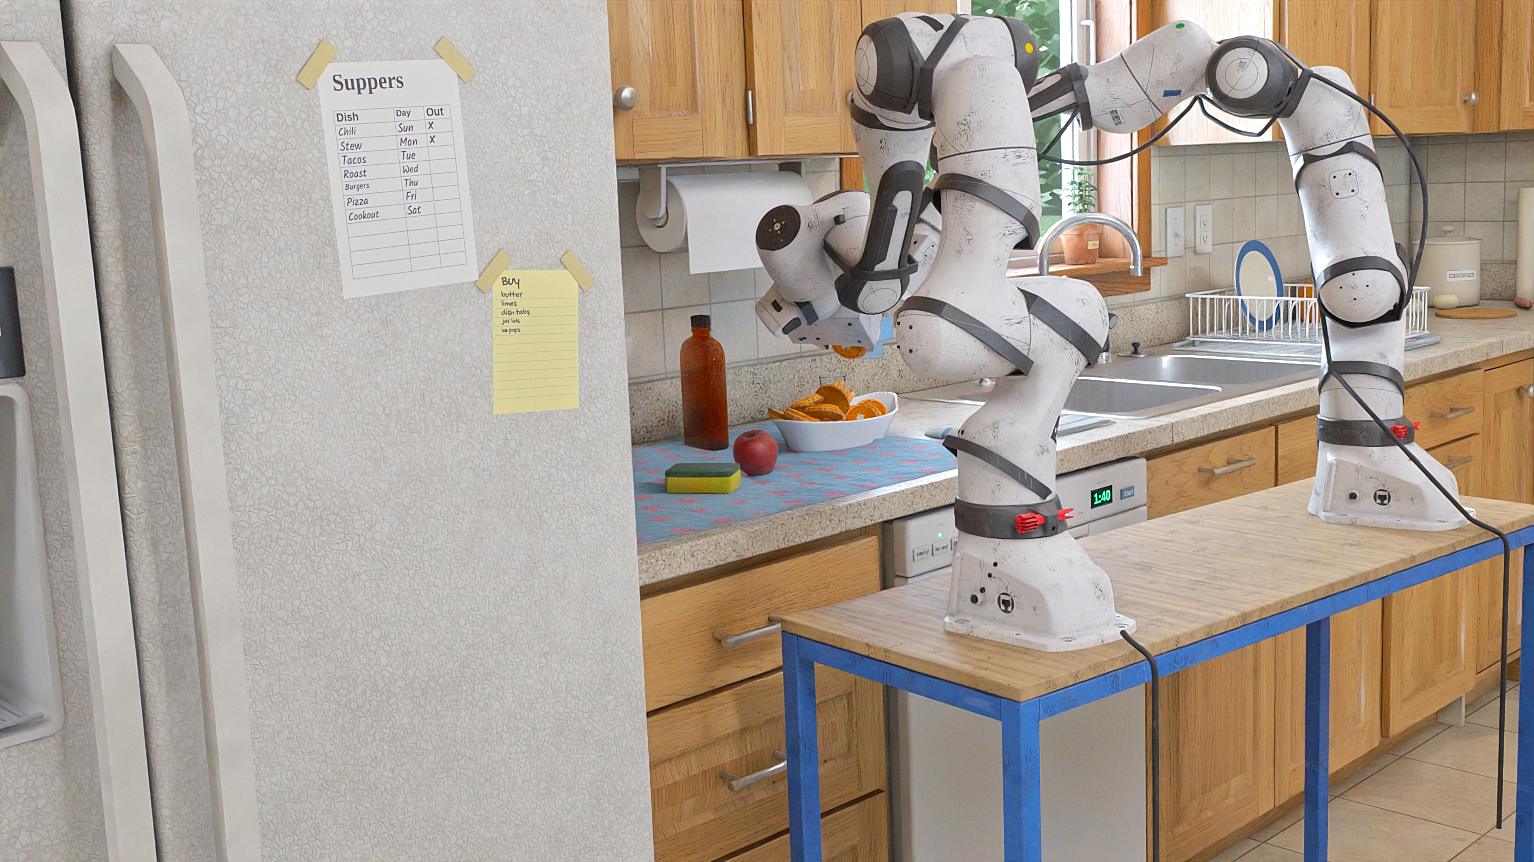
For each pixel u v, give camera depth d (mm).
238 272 1331
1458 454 3542
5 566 1278
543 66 1525
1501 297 4450
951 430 2592
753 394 2847
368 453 1429
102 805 1288
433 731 1500
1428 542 2125
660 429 2703
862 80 1858
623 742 1663
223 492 1266
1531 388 3781
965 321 1738
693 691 2005
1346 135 2210
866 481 2269
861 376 3039
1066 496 2480
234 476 1343
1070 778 2561
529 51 1513
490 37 1482
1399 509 2225
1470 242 4275
